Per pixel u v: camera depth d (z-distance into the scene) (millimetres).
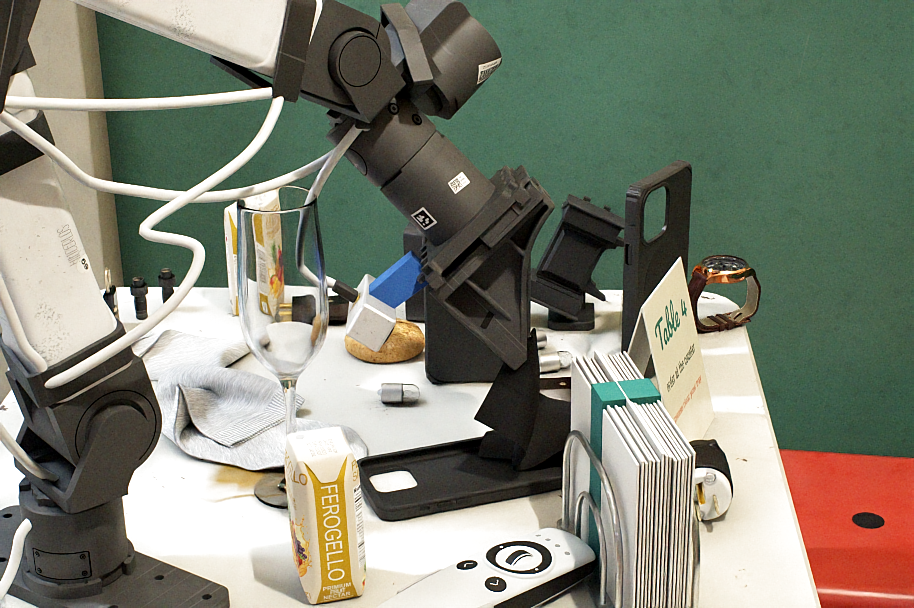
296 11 962
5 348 964
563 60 1735
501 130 1773
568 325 1379
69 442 957
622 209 1794
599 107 1751
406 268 1084
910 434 1864
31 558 1002
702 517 1087
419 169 1052
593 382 1003
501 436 1179
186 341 1367
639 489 918
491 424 1114
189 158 1825
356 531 991
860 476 1689
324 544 985
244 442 1197
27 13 847
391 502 1114
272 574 1038
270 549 1066
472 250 1075
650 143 1761
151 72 1790
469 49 1066
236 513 1109
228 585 1027
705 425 1206
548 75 1743
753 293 1385
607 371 1012
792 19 1691
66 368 938
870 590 1492
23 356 949
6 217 898
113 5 900
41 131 890
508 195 1050
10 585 987
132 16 912
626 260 1235
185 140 1817
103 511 990
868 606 1487
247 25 955
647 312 1113
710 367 1310
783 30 1697
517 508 1109
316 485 969
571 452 1065
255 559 1055
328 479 970
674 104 1741
